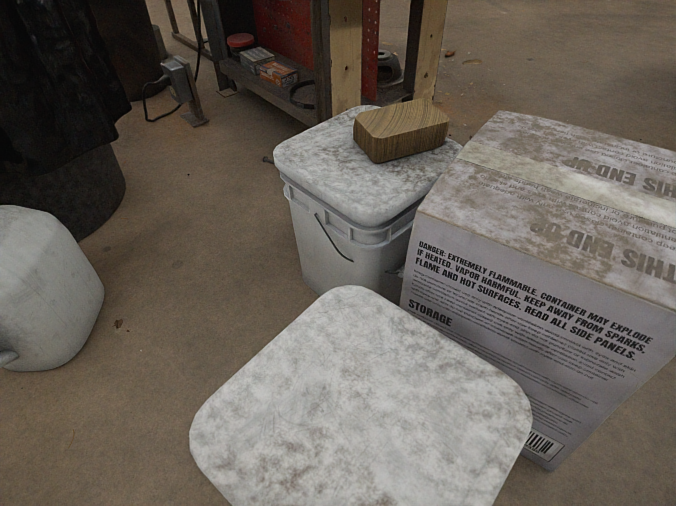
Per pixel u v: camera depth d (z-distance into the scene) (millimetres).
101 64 928
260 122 1454
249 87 1416
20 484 675
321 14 972
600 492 654
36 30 764
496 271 480
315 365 448
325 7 951
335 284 836
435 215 486
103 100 947
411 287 585
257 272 979
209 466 376
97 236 1071
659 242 446
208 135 1400
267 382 436
